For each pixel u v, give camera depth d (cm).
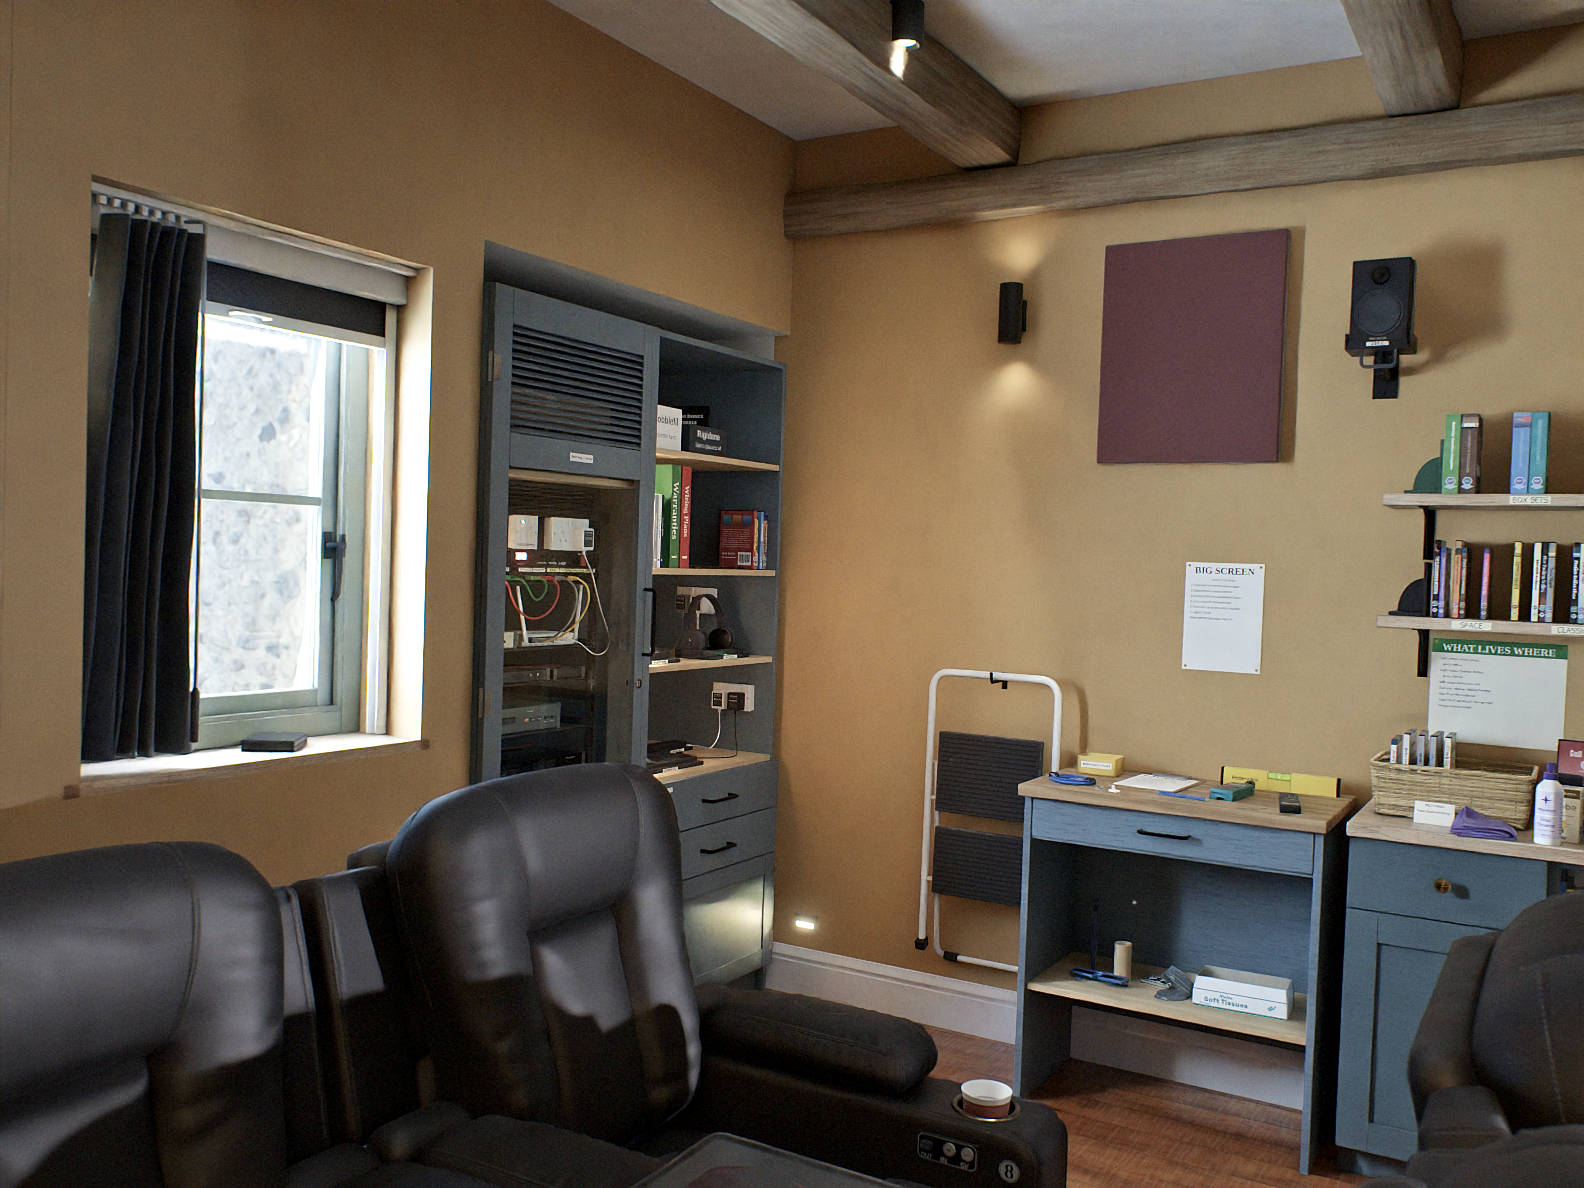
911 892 416.3
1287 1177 315.6
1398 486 344.3
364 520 314.8
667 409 390.0
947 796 397.3
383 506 307.5
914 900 415.8
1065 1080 370.7
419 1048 203.1
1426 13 280.3
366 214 286.3
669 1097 224.8
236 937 160.5
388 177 291.0
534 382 329.6
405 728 308.8
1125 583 381.0
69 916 144.0
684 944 234.3
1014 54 355.5
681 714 453.4
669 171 377.4
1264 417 357.0
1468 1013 143.8
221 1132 155.9
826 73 327.2
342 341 296.3
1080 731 388.1
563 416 351.9
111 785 242.5
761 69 372.8
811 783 434.3
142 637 251.1
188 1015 155.5
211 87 253.4
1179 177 365.7
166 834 252.4
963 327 405.8
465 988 193.8
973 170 401.5
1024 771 385.4
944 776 398.0
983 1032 402.2
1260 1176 315.6
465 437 314.2
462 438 313.4
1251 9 322.1
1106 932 380.3
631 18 340.5
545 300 330.3
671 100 376.7
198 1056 155.9
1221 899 363.9
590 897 217.8
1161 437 371.1
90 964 144.7
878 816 422.0
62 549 232.8
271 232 271.3
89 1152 144.3
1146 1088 367.0
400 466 308.9
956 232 406.7
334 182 278.8
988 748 391.3
